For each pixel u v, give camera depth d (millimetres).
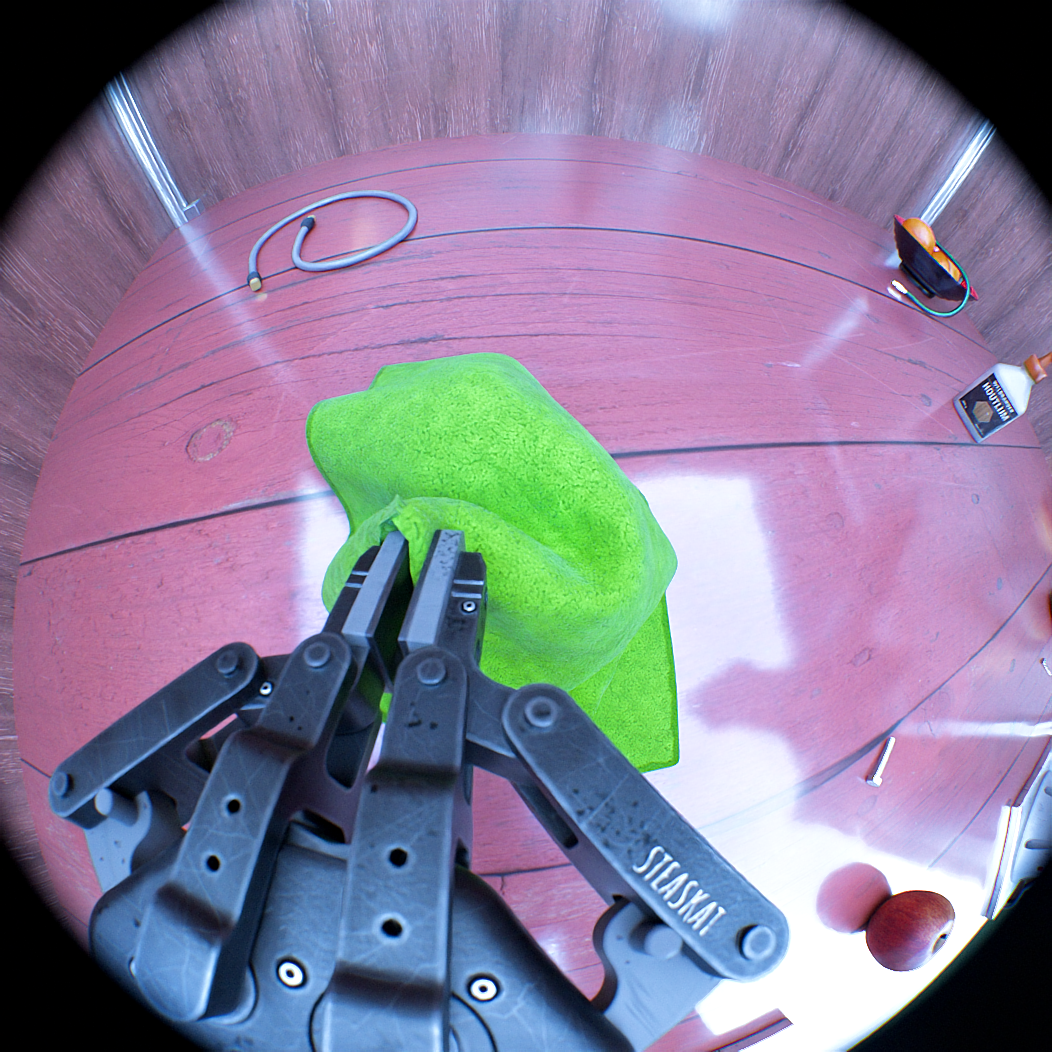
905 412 240
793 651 171
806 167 396
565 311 236
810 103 257
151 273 283
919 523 202
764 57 201
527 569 107
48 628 139
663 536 148
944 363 291
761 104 294
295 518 182
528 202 294
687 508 194
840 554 190
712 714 160
